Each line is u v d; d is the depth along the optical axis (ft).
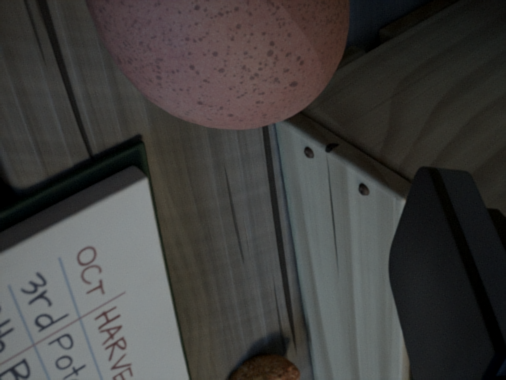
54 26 0.579
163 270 0.767
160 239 0.783
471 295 0.275
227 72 0.499
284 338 1.086
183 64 0.493
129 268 0.730
